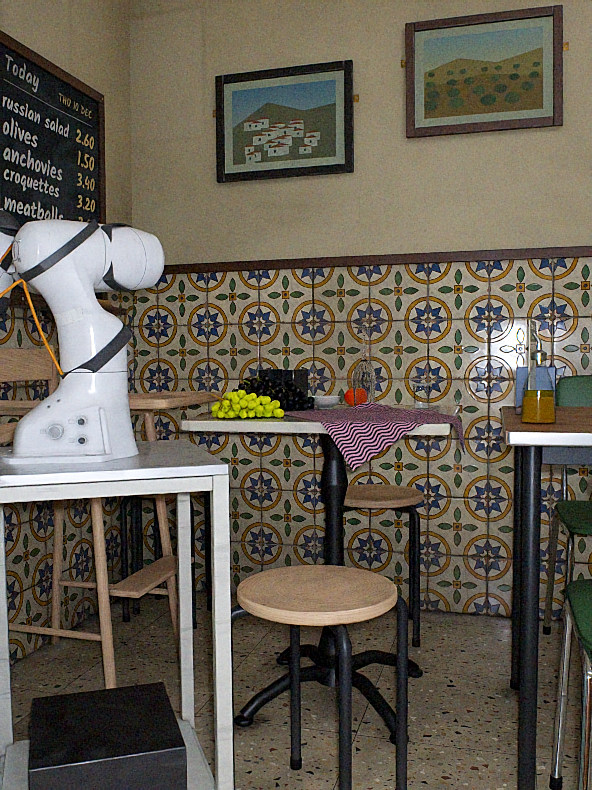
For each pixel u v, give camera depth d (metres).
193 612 2.429
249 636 2.365
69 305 1.191
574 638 2.310
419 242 2.524
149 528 2.869
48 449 1.191
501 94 2.413
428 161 2.500
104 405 1.205
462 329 2.501
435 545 2.567
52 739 1.229
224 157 2.686
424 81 2.479
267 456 2.719
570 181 2.379
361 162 2.563
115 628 2.441
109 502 2.674
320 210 2.613
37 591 2.261
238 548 2.771
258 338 2.703
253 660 2.175
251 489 2.743
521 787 1.381
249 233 2.690
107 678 1.801
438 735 1.727
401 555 2.602
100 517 1.817
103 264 1.208
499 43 2.405
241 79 2.643
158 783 1.195
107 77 2.629
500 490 2.496
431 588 2.579
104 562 1.814
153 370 2.827
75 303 1.190
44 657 2.201
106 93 2.625
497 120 2.421
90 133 2.481
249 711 1.791
